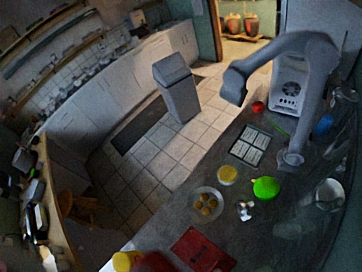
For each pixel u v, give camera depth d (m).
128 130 2.158
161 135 1.944
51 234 0.572
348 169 0.391
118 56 1.796
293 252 0.338
